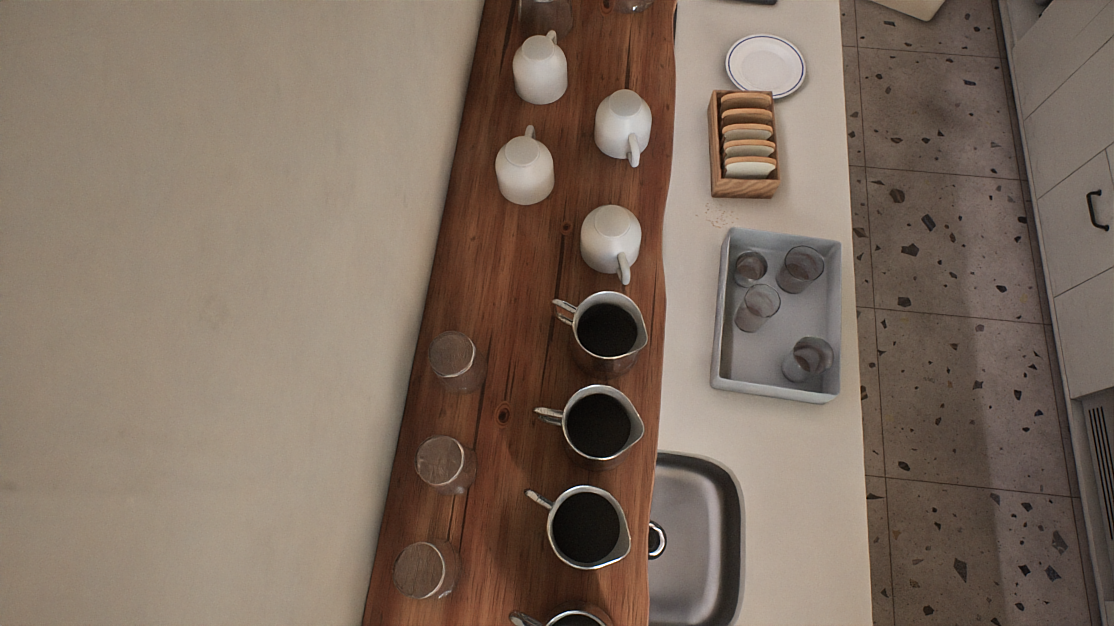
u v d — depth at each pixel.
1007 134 2.623
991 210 2.501
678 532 1.408
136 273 0.244
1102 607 1.924
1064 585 2.030
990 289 2.385
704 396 1.348
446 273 0.660
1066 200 2.242
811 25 1.693
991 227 2.475
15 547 0.203
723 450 1.308
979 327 2.334
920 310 2.359
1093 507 2.017
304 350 0.391
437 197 0.659
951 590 2.029
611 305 0.614
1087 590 2.024
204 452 0.299
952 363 2.288
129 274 0.241
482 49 0.761
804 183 1.525
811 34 1.682
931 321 2.344
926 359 2.294
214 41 0.277
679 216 1.498
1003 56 2.762
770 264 1.449
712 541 1.397
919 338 2.322
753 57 1.651
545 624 0.508
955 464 2.165
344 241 0.436
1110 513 1.943
